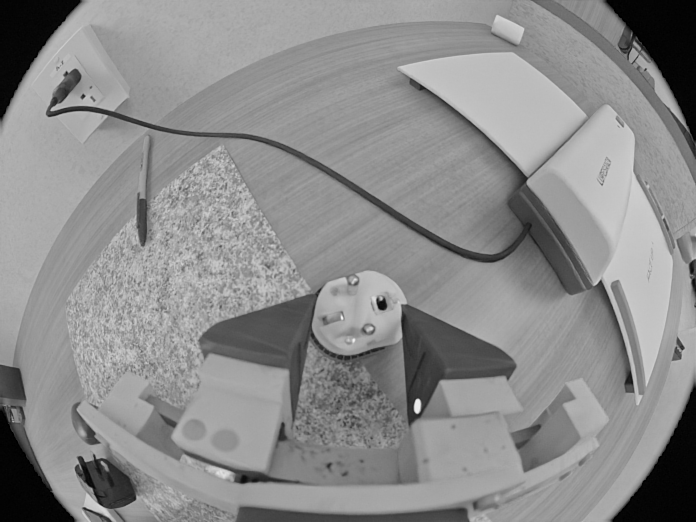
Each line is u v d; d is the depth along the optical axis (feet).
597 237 0.269
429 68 0.561
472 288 0.434
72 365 0.400
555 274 0.430
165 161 0.576
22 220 0.320
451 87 0.529
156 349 0.419
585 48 0.506
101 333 0.429
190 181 0.536
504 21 0.686
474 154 0.525
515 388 0.370
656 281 0.308
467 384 0.187
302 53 0.704
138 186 0.560
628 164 0.296
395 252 0.461
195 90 0.672
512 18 0.838
